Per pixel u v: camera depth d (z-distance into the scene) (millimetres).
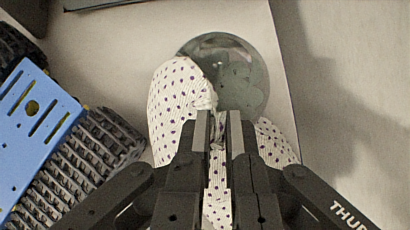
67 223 76
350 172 244
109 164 171
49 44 213
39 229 167
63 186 168
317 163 314
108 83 218
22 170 170
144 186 89
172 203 74
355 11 186
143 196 93
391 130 177
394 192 184
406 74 152
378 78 179
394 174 181
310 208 81
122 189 86
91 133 169
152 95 159
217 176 155
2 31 168
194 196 76
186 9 222
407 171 167
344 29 205
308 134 326
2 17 210
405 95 156
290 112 230
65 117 181
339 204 79
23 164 170
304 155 349
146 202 95
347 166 248
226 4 224
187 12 222
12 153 169
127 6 218
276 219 69
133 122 221
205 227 226
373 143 202
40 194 167
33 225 168
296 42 303
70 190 169
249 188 85
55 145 173
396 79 161
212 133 127
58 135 171
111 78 218
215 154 149
